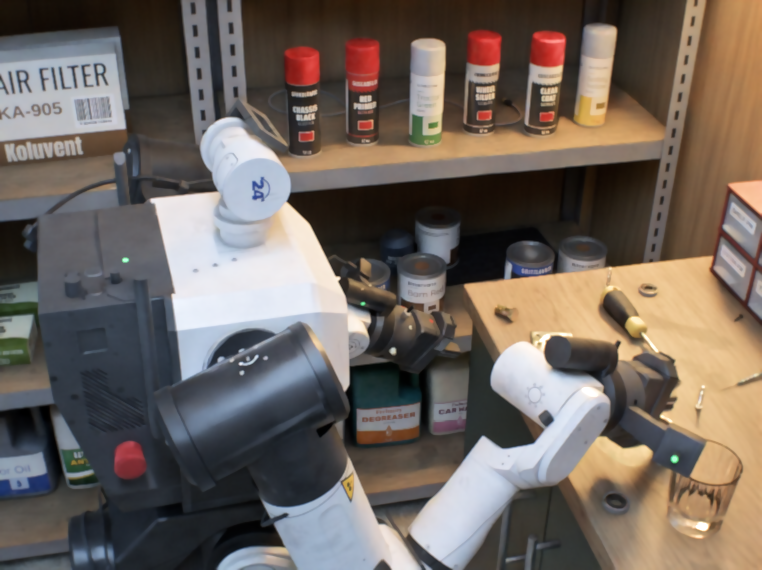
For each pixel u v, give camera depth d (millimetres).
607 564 1084
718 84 1890
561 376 1011
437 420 2440
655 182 2195
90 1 2005
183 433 798
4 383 1957
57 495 2282
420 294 2107
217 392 815
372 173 1851
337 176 1838
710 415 1278
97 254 980
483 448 1016
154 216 1048
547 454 976
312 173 1824
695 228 2042
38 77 1760
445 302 2218
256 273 957
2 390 1938
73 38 1845
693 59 1867
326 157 1869
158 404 813
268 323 929
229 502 1094
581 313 1477
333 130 1977
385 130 1978
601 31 1901
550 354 1005
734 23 1810
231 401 811
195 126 1722
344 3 2125
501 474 998
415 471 2362
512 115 2049
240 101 1000
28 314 2104
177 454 803
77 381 937
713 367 1365
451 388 2391
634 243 2335
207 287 932
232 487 1059
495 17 2217
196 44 1645
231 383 818
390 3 2147
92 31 1880
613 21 2286
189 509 1081
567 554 1244
